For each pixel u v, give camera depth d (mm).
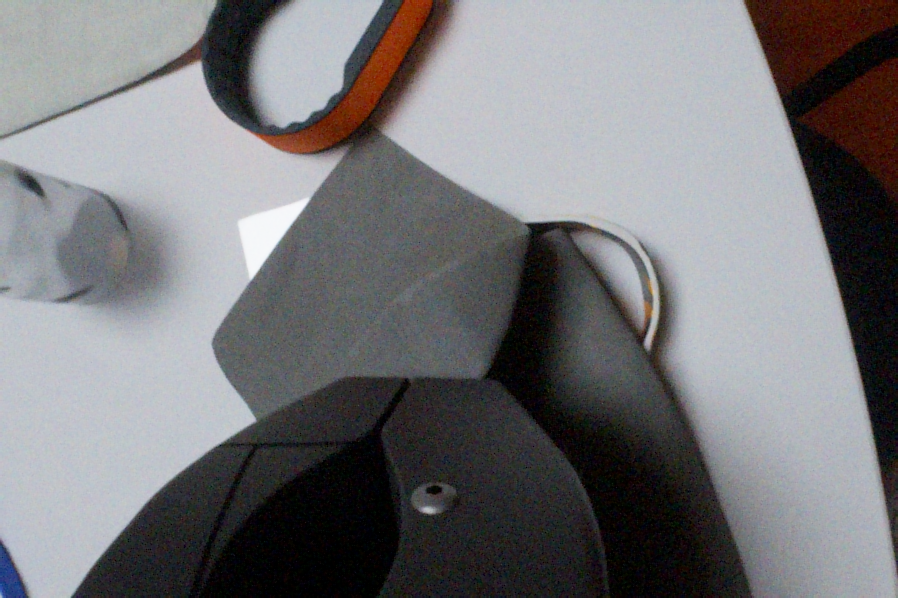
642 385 186
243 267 239
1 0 260
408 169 230
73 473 245
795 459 208
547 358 191
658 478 190
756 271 214
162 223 245
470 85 231
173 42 238
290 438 114
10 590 238
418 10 223
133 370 243
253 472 104
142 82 250
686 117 220
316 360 222
